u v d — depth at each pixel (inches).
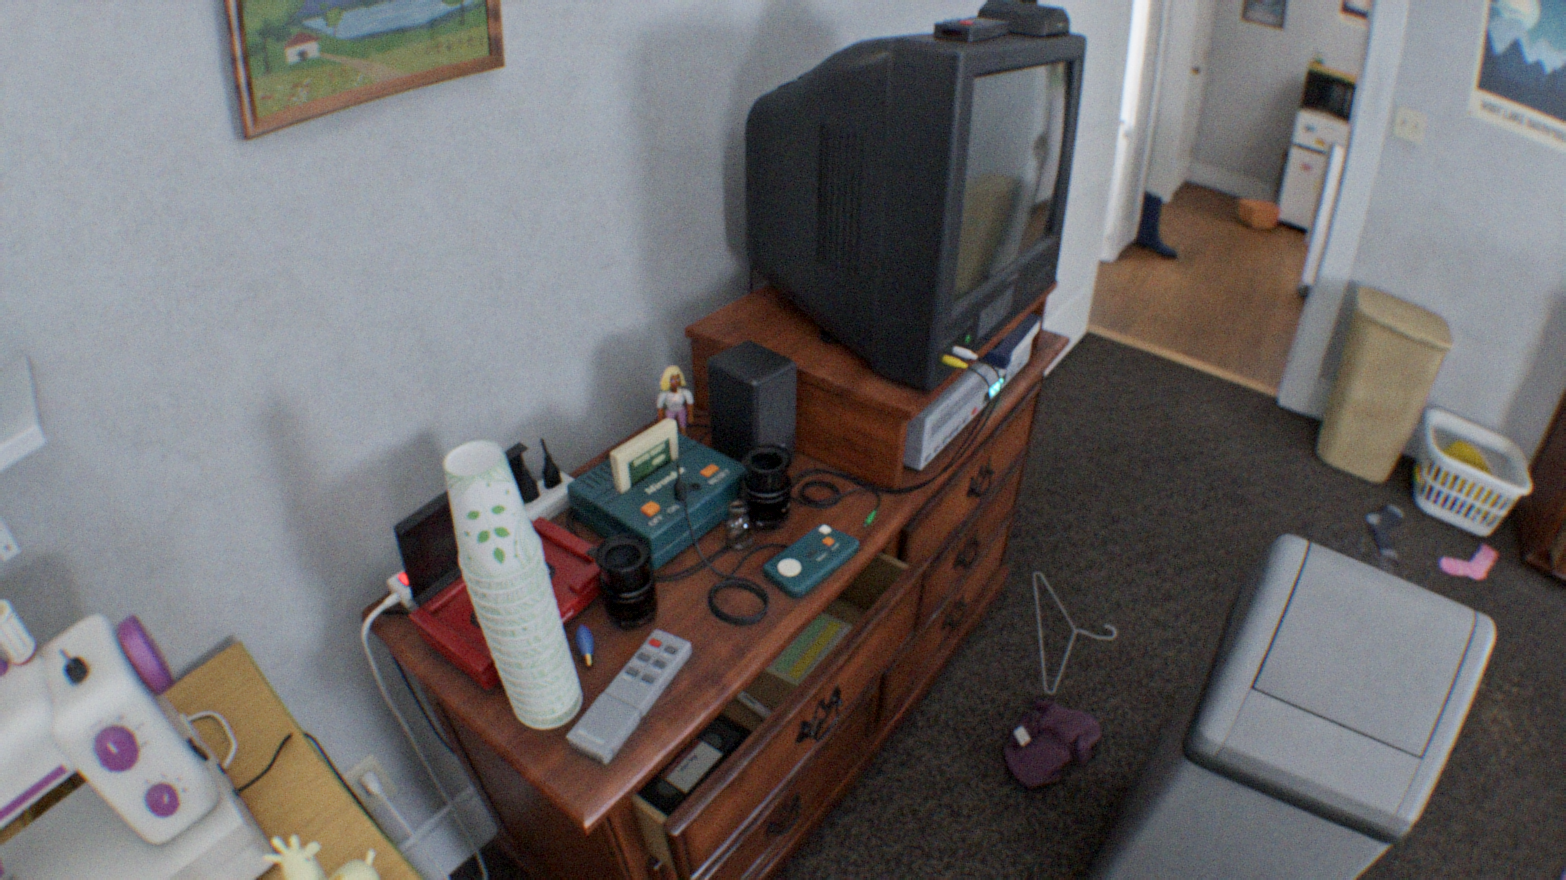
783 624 37.01
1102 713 64.60
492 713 31.77
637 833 34.30
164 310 25.35
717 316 50.50
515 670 29.12
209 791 20.33
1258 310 138.30
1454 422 89.00
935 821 56.45
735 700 43.98
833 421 45.55
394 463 38.37
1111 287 142.78
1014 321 51.20
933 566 55.29
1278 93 187.19
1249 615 34.29
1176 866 38.41
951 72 33.04
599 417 50.64
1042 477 93.53
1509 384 83.37
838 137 38.96
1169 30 172.59
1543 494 76.79
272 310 29.86
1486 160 74.04
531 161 39.13
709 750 39.92
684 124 47.36
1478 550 79.33
